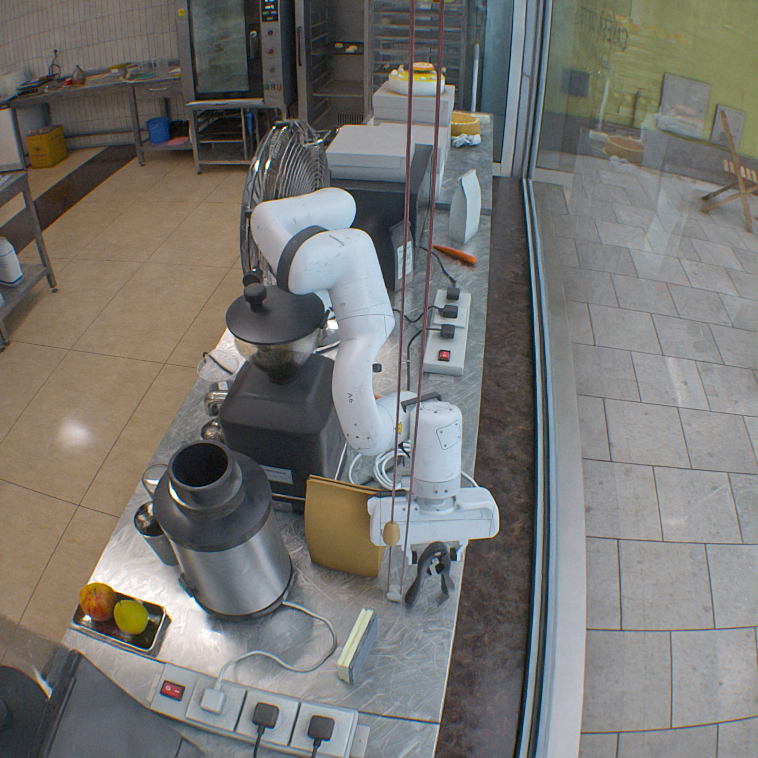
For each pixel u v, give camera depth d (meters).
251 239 1.337
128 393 2.610
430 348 1.475
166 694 0.789
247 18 3.614
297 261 0.805
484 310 1.662
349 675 0.836
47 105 5.242
